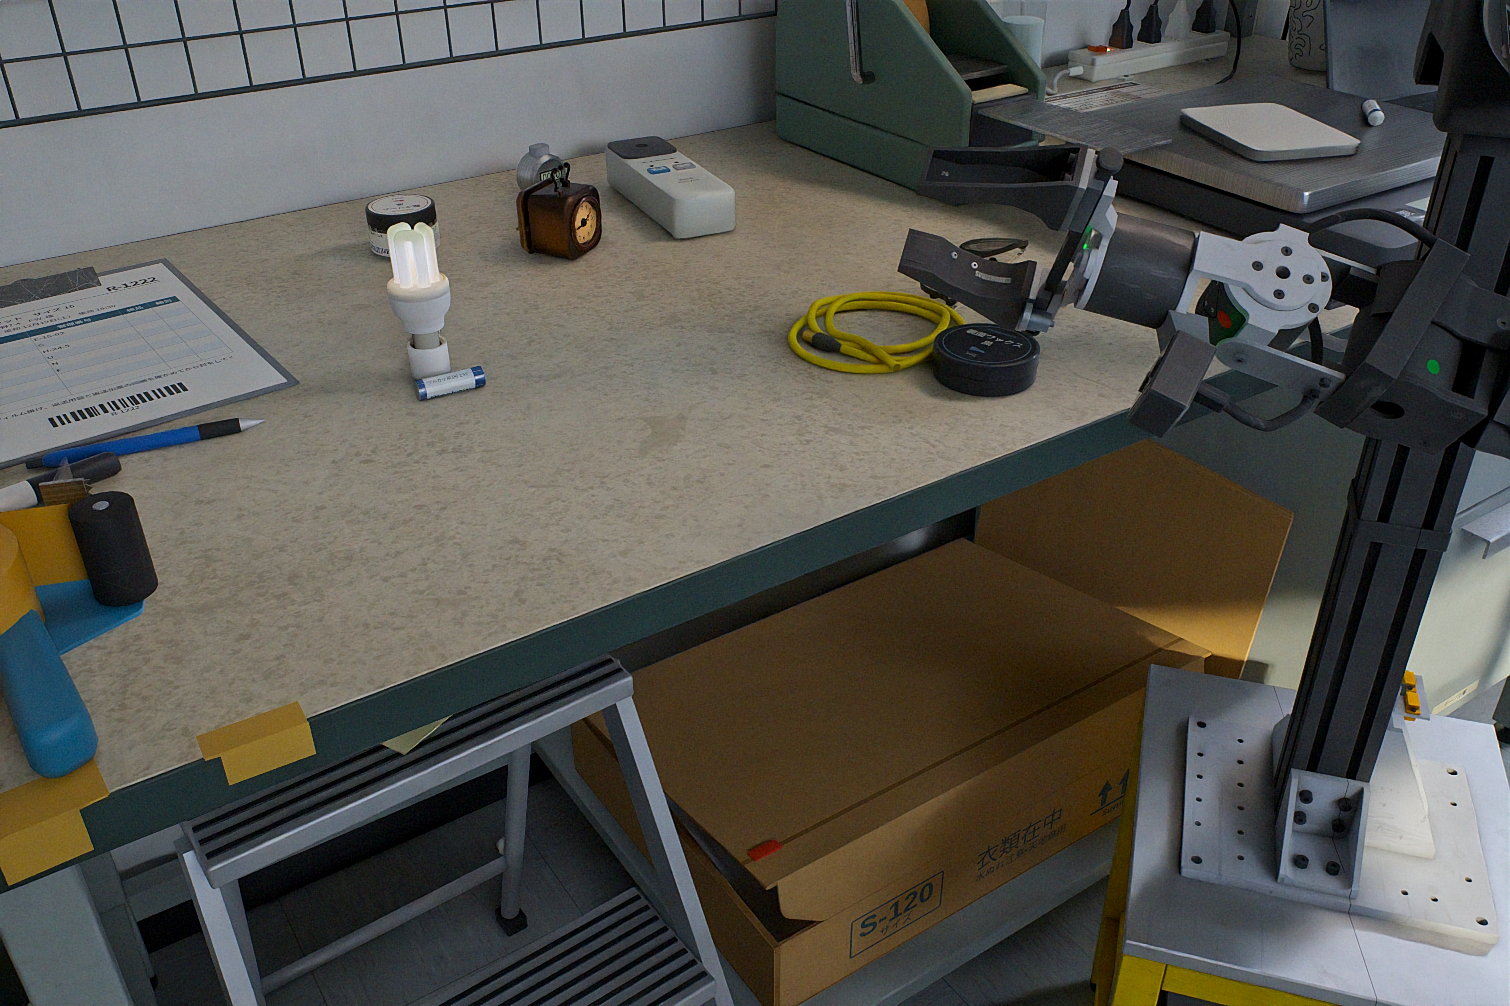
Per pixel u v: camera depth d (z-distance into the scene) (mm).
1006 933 1431
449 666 682
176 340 1027
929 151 692
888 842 1312
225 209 1277
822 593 2027
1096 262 697
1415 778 1046
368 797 1022
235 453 878
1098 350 1007
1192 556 1633
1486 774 1179
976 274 772
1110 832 1536
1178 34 1789
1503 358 682
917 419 912
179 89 1208
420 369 965
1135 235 697
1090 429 907
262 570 758
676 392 951
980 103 1257
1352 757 1065
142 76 1186
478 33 1343
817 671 1580
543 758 1675
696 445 883
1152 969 1030
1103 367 982
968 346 955
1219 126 1272
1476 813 1138
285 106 1267
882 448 877
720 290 1117
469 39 1340
